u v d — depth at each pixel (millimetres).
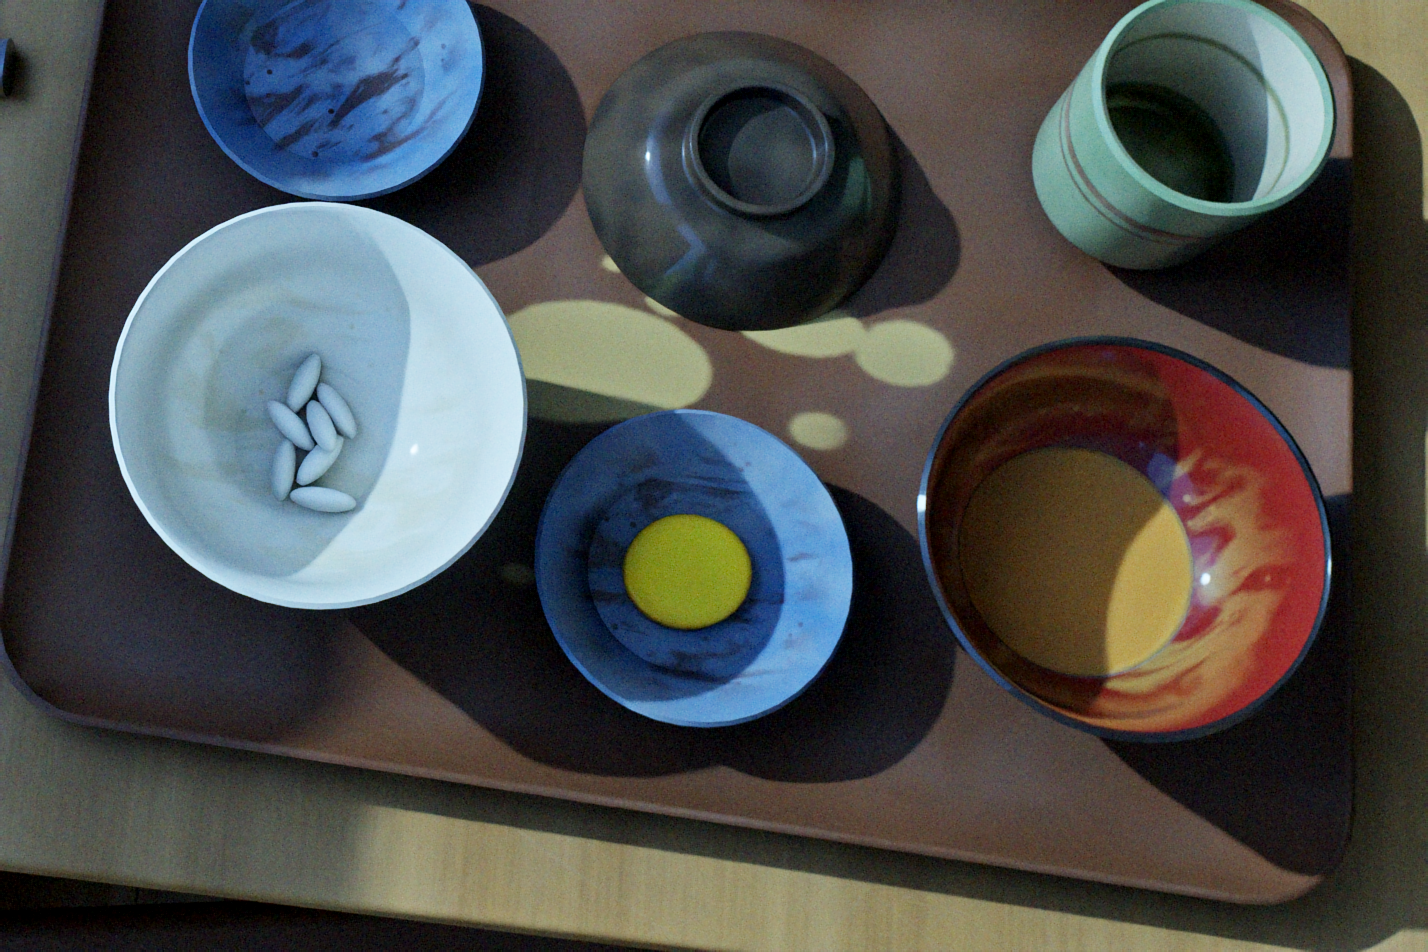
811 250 716
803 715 691
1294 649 638
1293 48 675
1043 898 680
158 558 708
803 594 689
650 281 728
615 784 678
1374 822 686
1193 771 685
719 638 690
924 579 703
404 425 701
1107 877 664
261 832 689
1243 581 670
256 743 679
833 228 717
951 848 667
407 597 703
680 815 671
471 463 677
